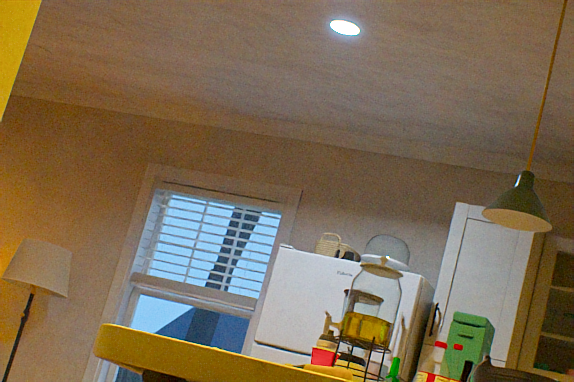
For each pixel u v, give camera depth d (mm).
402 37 5194
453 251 5733
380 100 6084
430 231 6461
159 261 7004
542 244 5910
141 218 7050
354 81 5912
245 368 1372
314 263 5741
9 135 7571
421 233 6474
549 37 4780
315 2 5078
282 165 6878
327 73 5905
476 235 5729
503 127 5977
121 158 7246
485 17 4760
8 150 7537
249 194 6887
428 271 6394
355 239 6587
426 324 5786
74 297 7046
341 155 6777
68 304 7044
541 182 6347
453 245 5742
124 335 1436
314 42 5540
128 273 6980
